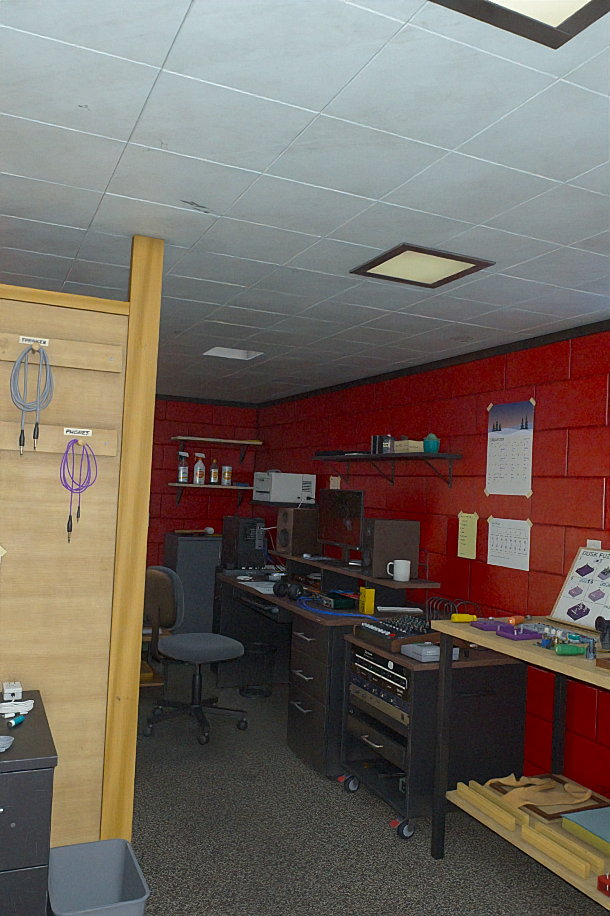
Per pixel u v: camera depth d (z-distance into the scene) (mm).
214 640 3954
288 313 2967
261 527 4891
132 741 2070
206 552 5638
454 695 2774
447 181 1635
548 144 1439
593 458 2836
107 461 2060
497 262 2186
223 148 1528
